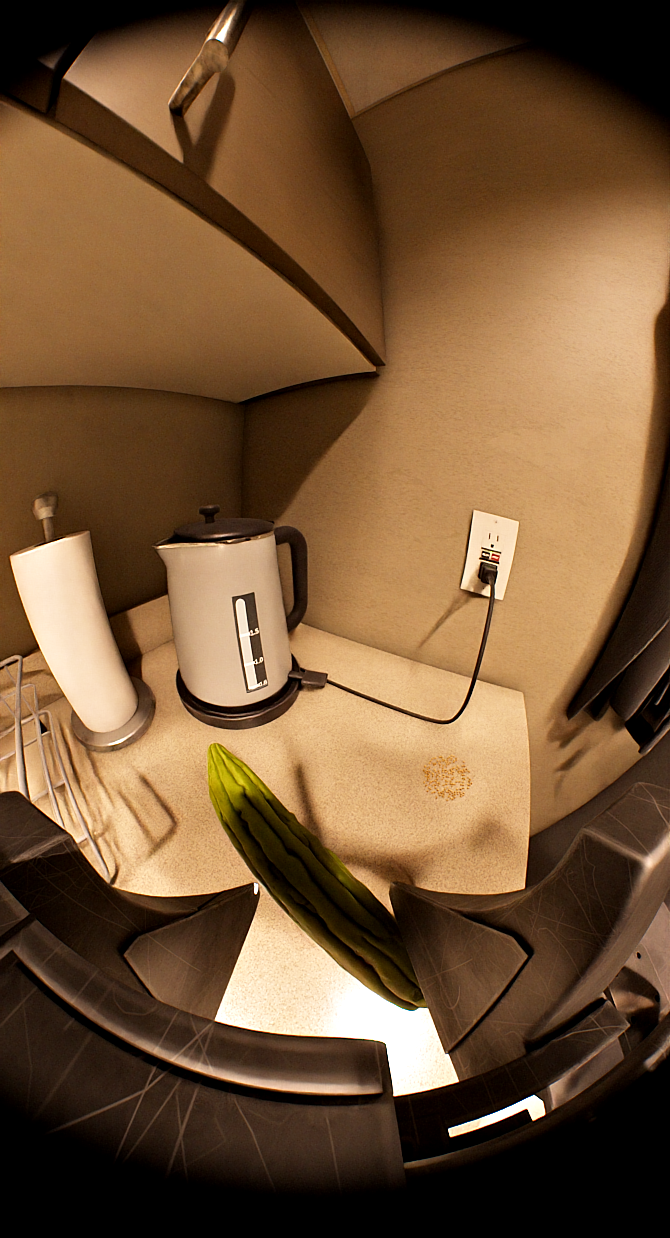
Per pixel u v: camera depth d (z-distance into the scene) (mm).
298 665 353
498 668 320
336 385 312
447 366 210
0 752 102
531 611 268
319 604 482
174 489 367
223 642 235
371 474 347
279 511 463
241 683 254
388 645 428
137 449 279
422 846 127
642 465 89
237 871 109
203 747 232
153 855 101
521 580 268
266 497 468
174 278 59
